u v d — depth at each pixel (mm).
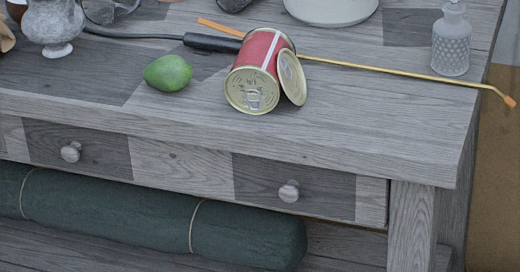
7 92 1629
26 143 1716
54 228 2304
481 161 2238
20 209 2279
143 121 1563
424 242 1561
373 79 1609
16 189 2274
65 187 2236
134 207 2180
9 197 2273
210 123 1528
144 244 2196
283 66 1534
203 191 1641
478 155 2231
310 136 1489
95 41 1751
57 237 2309
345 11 1724
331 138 1482
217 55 1691
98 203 2204
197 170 1619
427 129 1490
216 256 2143
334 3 1713
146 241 2188
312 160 1496
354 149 1460
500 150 2204
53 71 1675
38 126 1683
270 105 1529
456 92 1568
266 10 1811
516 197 2262
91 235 2257
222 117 1540
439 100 1551
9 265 2232
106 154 1666
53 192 2239
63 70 1676
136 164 1656
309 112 1540
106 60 1695
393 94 1570
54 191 2239
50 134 1684
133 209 2179
